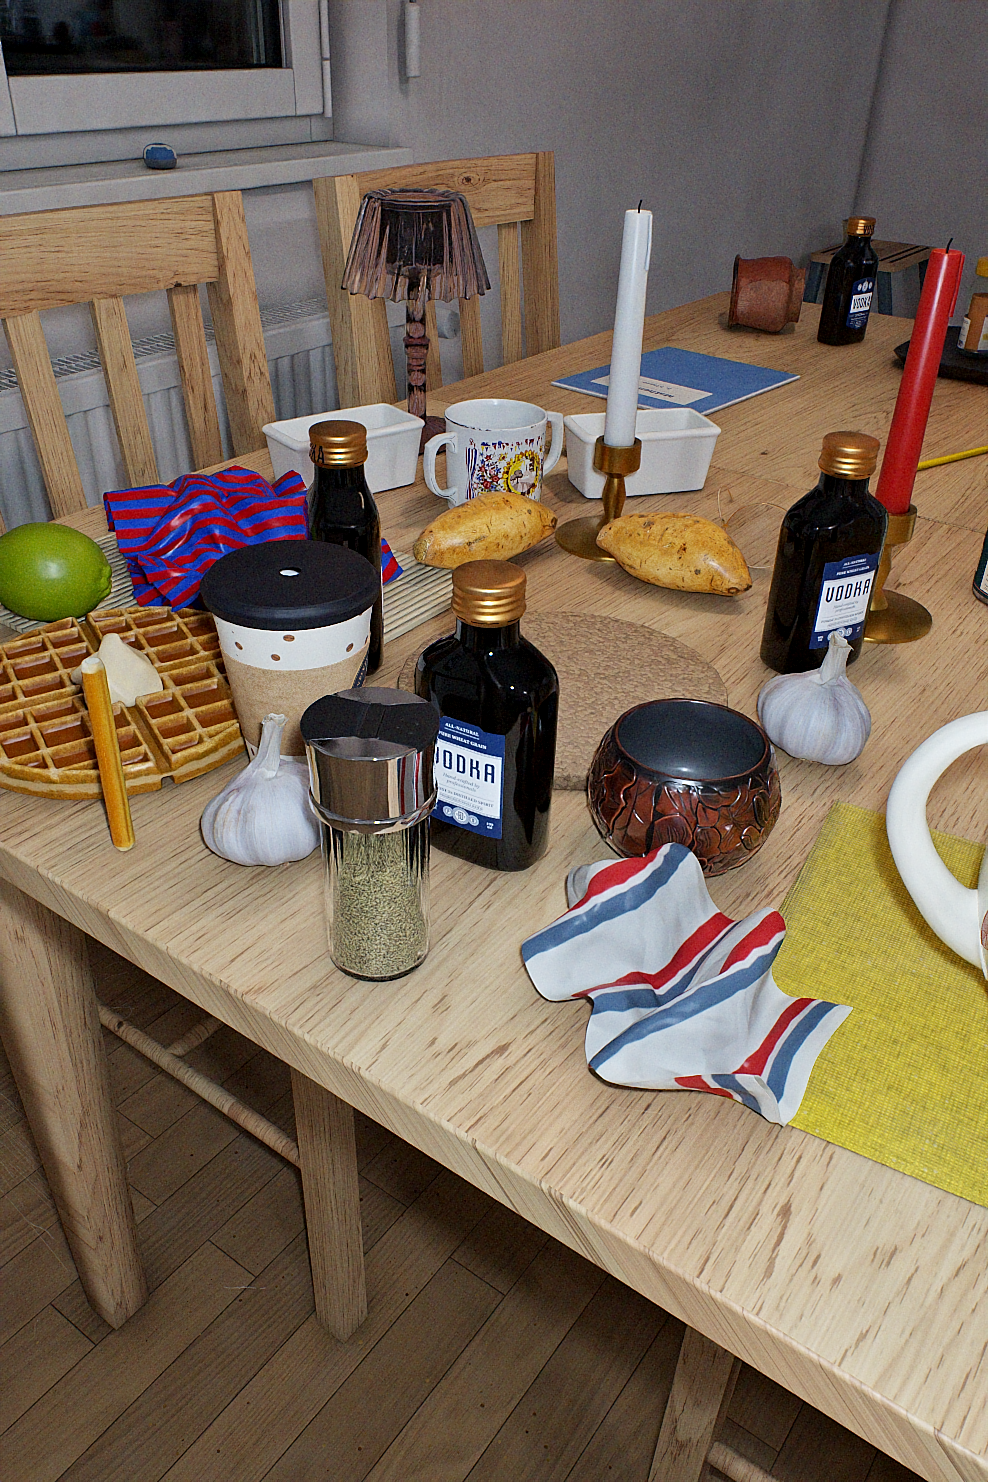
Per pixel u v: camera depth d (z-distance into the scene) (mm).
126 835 536
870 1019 461
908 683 697
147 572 716
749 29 2702
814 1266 372
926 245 3500
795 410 1167
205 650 675
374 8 1806
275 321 1692
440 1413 1050
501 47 2035
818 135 3193
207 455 1193
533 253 1532
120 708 617
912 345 678
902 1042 451
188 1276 1155
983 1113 423
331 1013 459
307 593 524
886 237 3557
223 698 631
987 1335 354
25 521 1432
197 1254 1176
